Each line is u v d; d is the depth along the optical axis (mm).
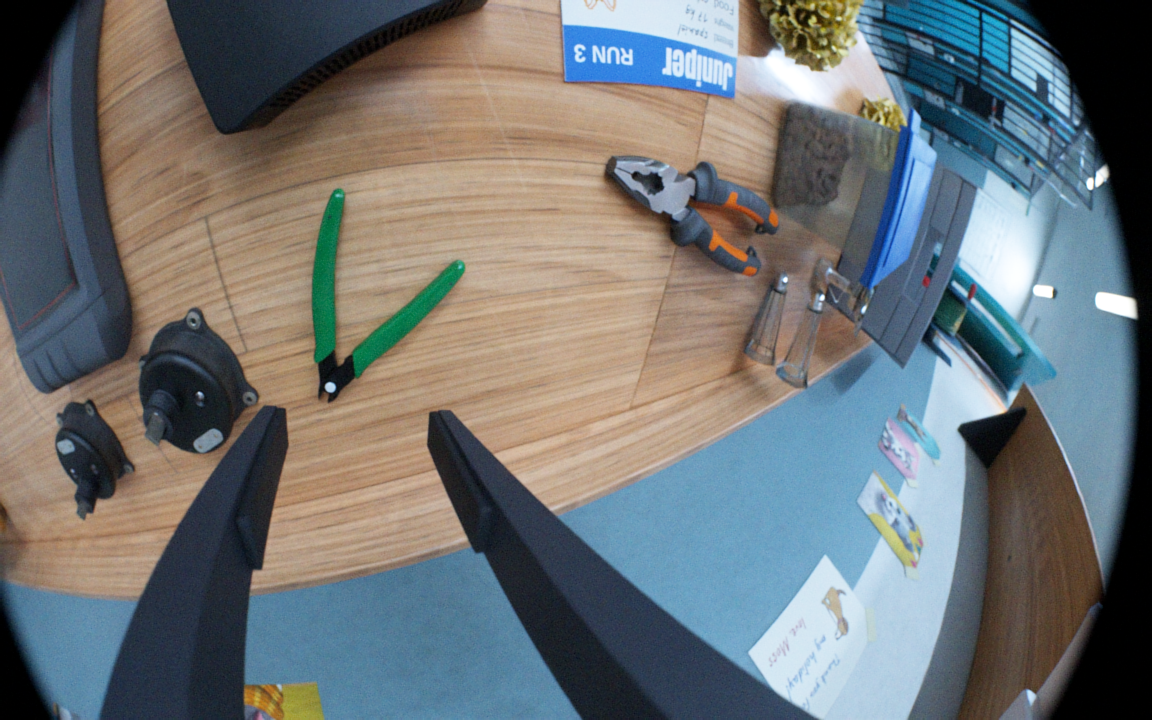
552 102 153
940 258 241
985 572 168
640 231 231
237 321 138
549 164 175
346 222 145
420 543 231
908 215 158
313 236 140
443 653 188
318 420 202
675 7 130
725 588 238
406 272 177
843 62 186
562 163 178
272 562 187
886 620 185
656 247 246
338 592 202
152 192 71
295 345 166
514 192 178
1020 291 1345
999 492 234
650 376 343
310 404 192
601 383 313
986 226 1735
